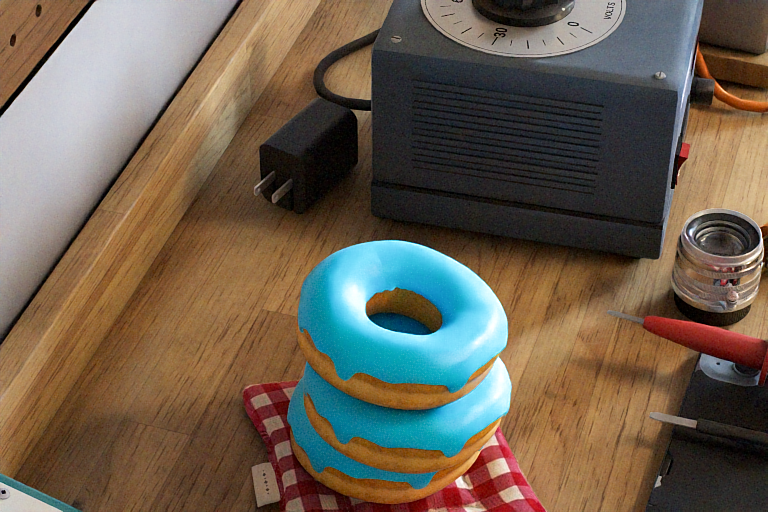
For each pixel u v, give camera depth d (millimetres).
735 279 972
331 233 1057
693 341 941
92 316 965
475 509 887
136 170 1013
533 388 959
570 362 974
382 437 828
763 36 1147
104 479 910
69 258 955
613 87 960
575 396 955
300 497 884
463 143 1005
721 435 911
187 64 1089
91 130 972
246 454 923
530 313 1004
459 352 817
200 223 1064
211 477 911
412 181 1034
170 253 1043
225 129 1109
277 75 1179
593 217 1020
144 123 1042
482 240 1052
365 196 1083
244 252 1044
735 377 952
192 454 923
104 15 958
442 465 839
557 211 1023
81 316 950
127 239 991
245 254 1043
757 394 943
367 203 1078
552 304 1010
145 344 985
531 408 948
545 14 993
